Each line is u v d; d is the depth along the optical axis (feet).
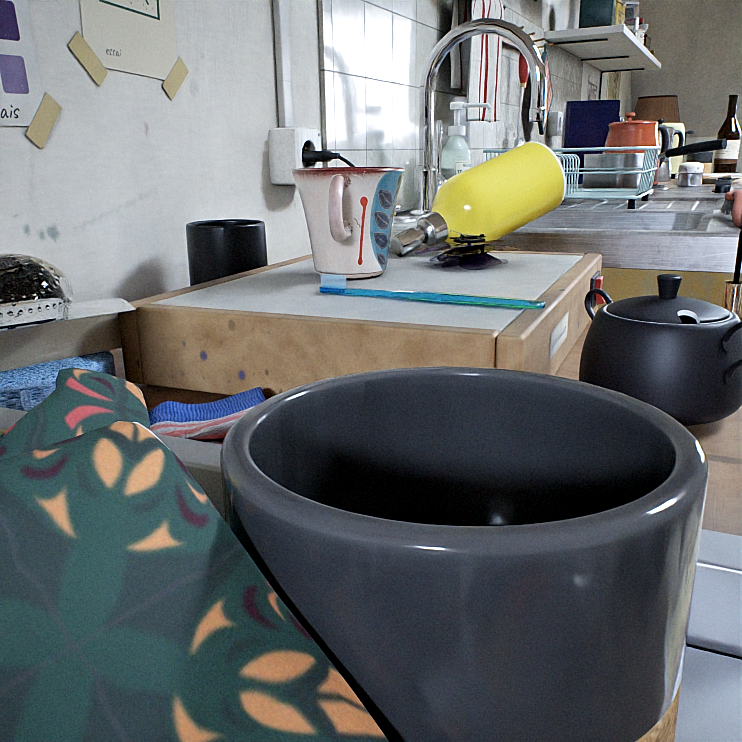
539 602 0.308
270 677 0.313
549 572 0.305
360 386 0.523
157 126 2.578
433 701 0.323
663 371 1.412
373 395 0.530
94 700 0.284
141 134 2.513
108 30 2.335
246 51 2.991
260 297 1.834
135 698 0.291
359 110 3.872
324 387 0.506
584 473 0.503
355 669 0.331
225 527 0.349
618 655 0.331
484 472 0.551
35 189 2.156
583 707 0.331
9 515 0.305
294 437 0.490
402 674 0.323
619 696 0.339
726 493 1.212
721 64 12.421
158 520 0.334
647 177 4.832
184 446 0.940
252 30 3.013
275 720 0.305
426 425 0.546
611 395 0.475
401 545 0.305
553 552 0.303
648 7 11.990
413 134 4.552
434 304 1.716
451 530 0.308
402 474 0.554
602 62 9.303
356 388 0.522
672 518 0.328
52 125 2.180
